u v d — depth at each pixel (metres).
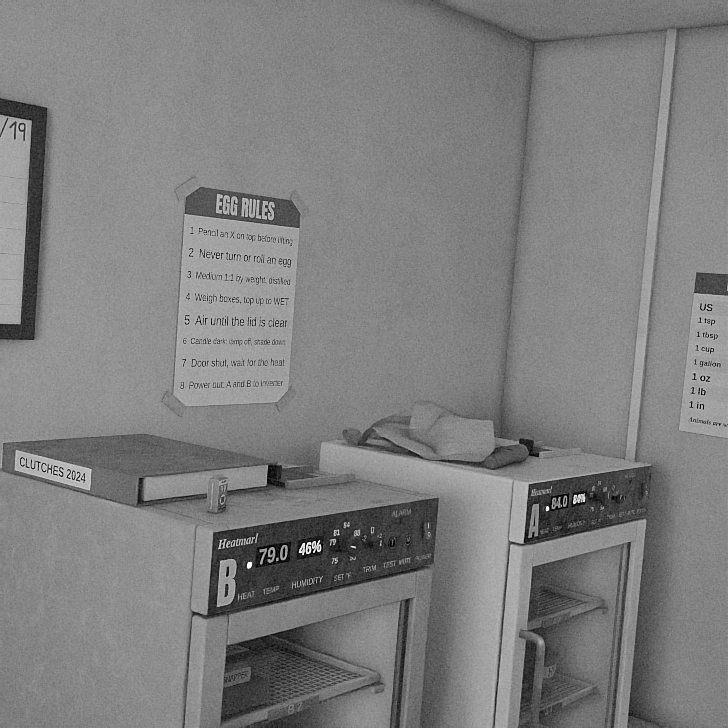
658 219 2.649
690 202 2.610
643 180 2.683
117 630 1.487
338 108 2.344
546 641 2.390
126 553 1.476
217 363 2.158
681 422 2.623
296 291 2.306
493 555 1.963
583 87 2.783
